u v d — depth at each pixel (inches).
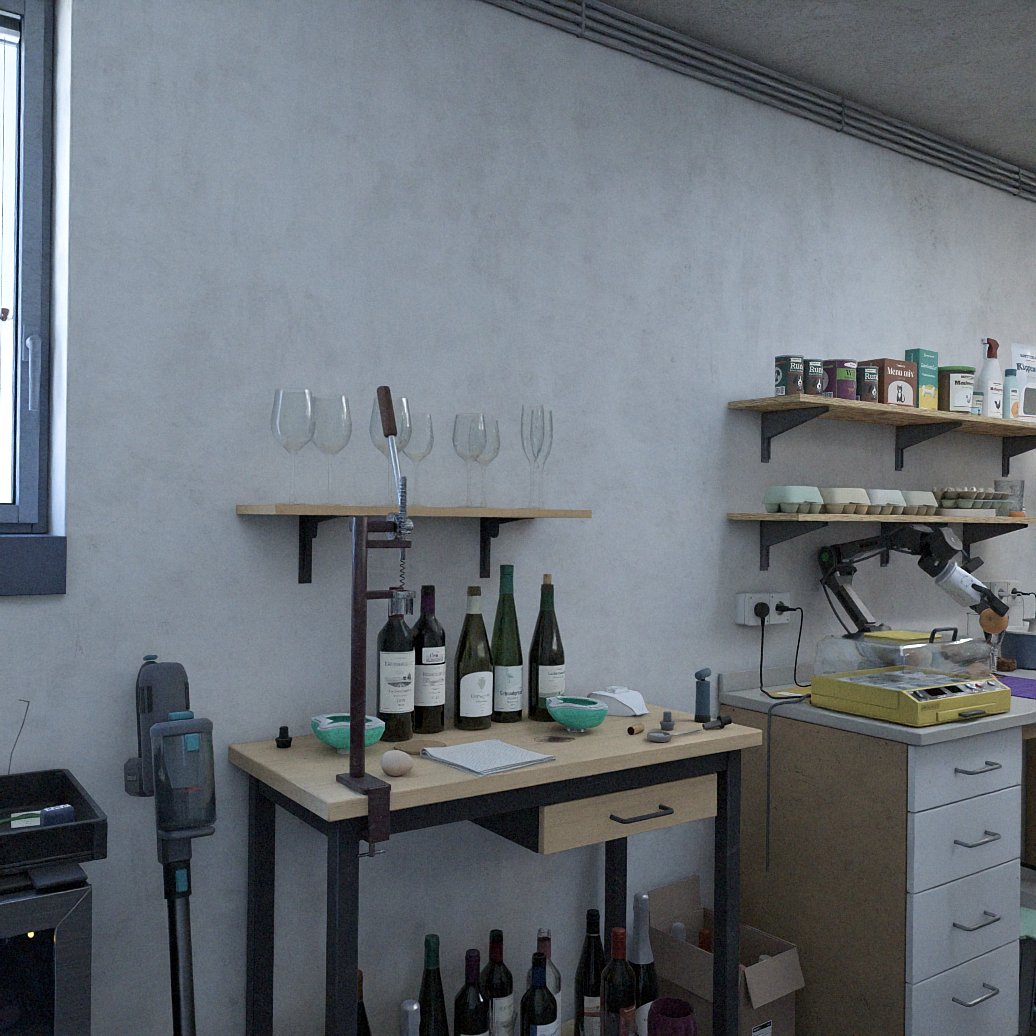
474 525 88.08
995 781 94.34
